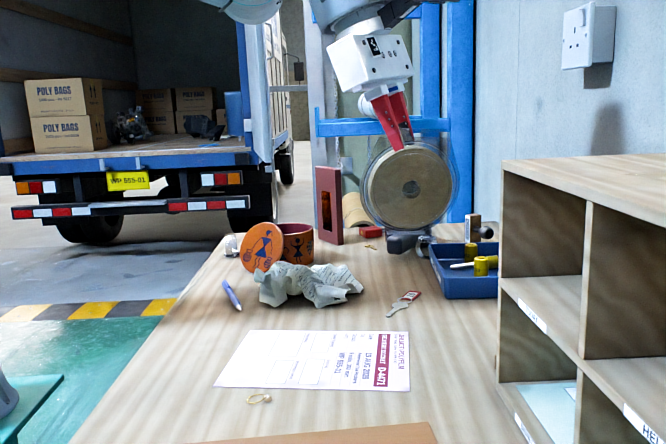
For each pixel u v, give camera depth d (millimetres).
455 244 987
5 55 3753
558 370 543
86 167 3601
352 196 1904
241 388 578
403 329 710
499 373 542
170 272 3698
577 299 460
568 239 514
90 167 3601
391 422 505
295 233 984
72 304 3142
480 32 1394
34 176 3782
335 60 629
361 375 593
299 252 992
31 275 3772
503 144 1253
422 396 547
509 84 1194
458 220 1533
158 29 6262
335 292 792
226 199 3663
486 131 1381
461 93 1459
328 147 2538
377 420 509
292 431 498
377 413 521
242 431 501
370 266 989
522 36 1104
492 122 1328
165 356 662
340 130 1481
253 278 949
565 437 452
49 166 3595
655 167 412
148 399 565
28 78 3999
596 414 363
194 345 689
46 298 3280
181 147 3812
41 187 3646
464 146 1489
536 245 515
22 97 3941
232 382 590
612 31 754
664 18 645
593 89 823
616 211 334
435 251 991
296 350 660
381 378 584
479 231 1078
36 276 3743
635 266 342
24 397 880
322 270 902
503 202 505
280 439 481
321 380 586
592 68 823
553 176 390
